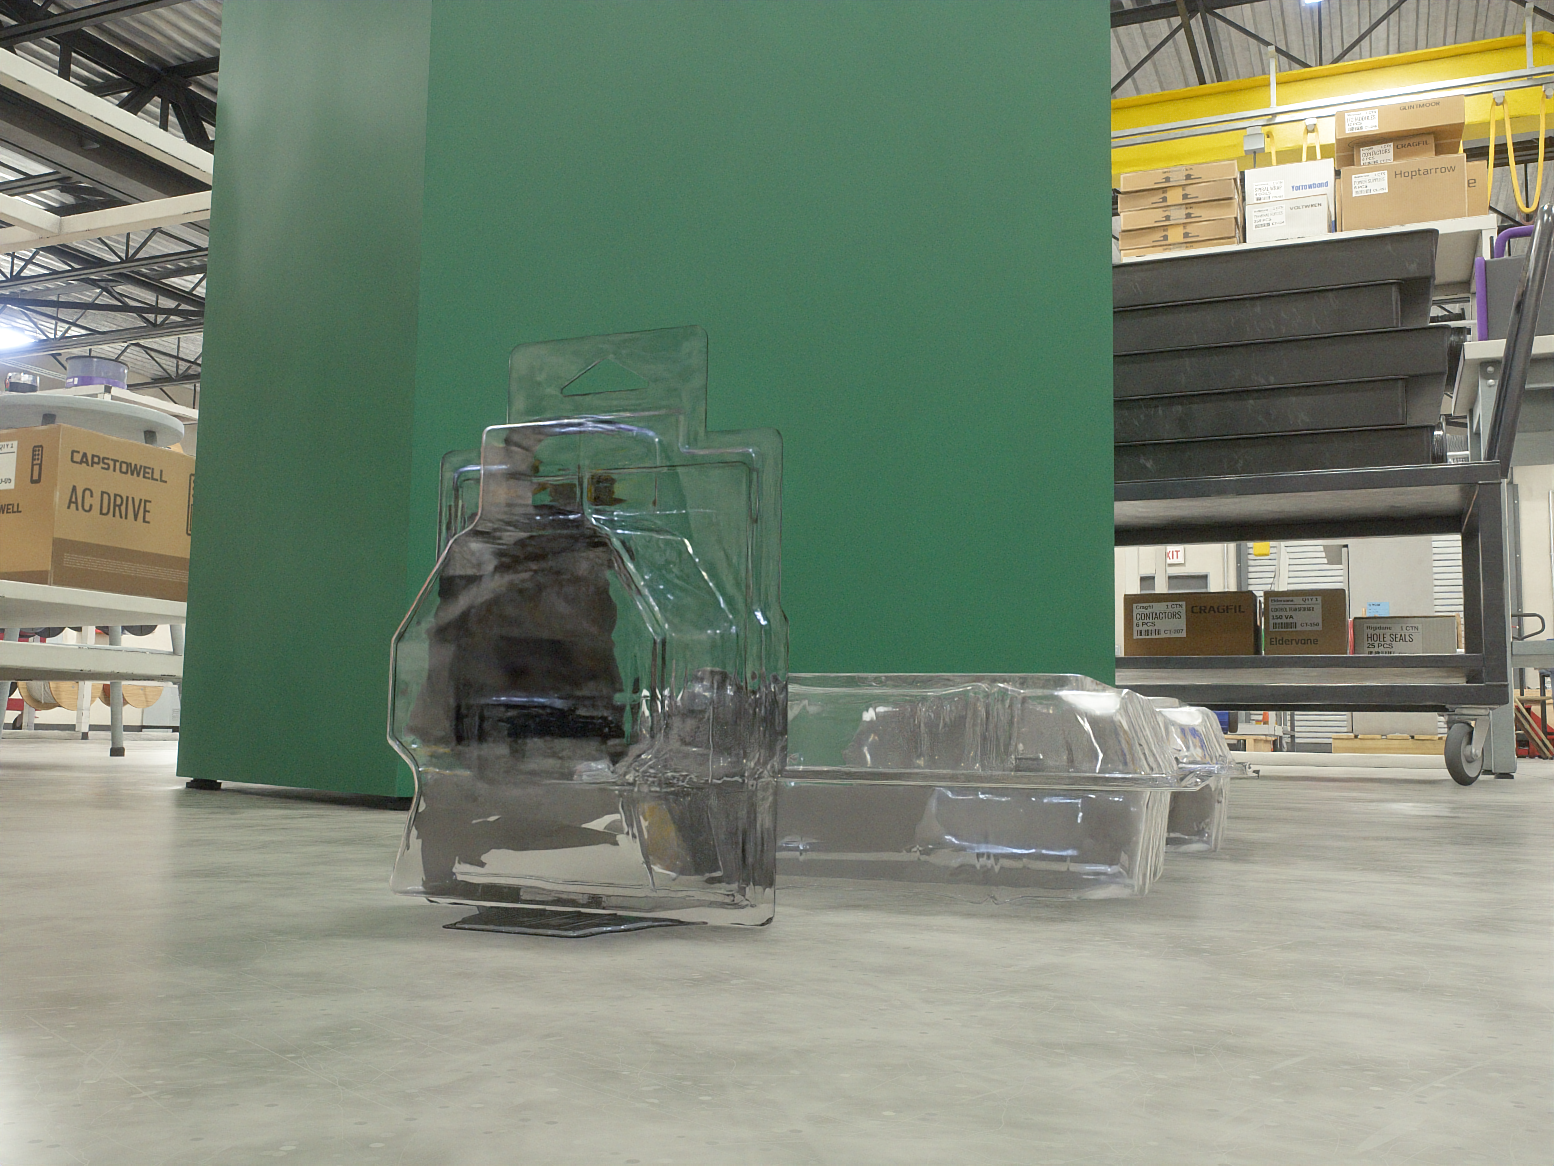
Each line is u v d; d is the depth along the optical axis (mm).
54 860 589
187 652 1368
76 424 2585
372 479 1077
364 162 1136
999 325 1476
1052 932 415
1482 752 2267
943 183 1433
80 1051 242
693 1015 282
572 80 1143
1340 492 2365
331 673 1106
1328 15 8037
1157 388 2567
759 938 392
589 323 1138
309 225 1216
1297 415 2465
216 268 1393
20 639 7883
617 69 1173
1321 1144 197
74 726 15595
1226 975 342
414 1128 198
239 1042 251
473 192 1076
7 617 2103
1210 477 2429
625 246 1167
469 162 1076
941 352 1414
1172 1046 260
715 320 1225
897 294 1378
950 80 1451
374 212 1114
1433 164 4390
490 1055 244
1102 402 1586
